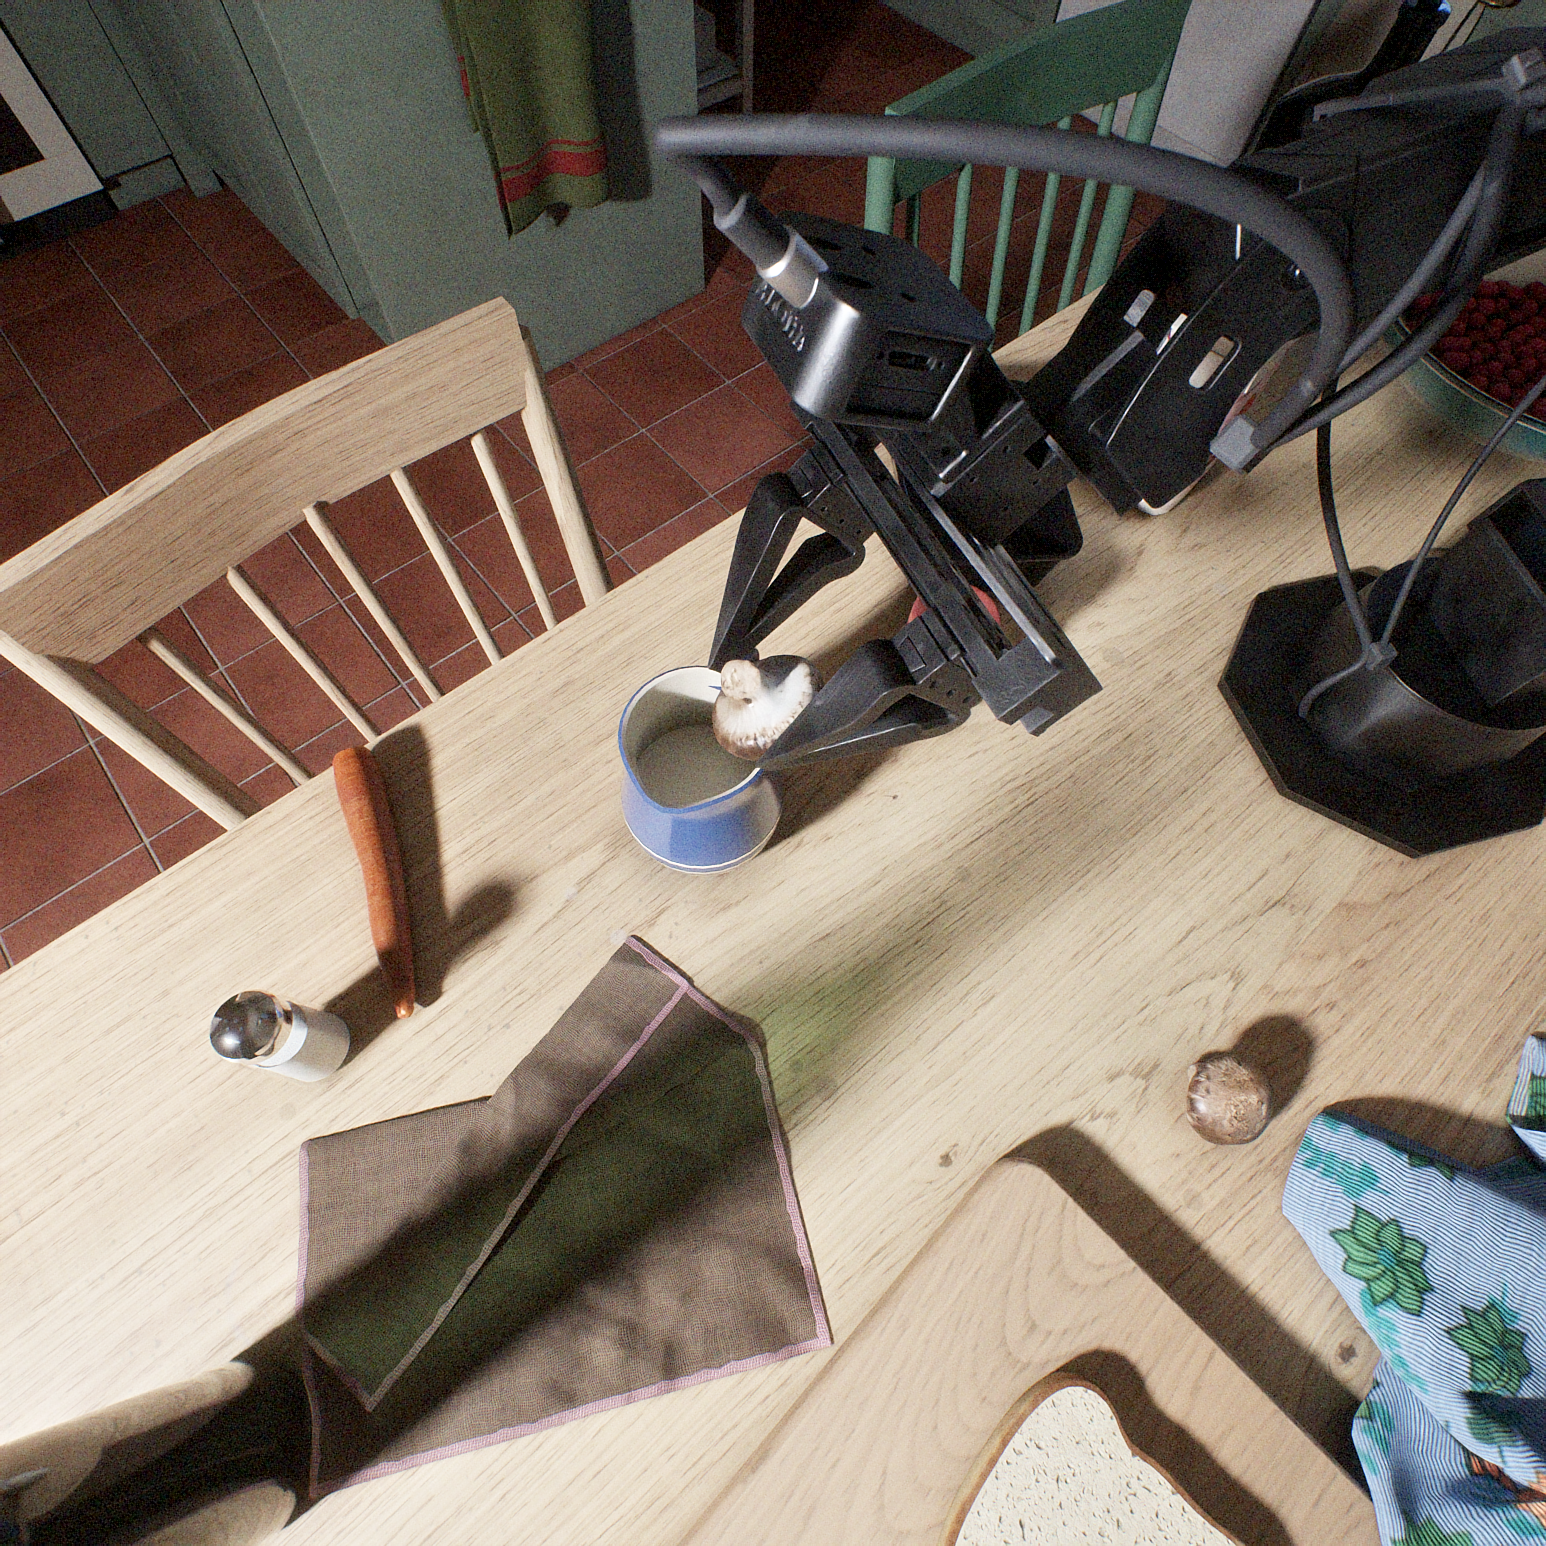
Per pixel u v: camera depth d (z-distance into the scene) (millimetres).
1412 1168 428
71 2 1691
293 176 1476
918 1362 395
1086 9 2044
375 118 1270
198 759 633
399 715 1438
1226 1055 451
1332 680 514
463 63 1278
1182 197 136
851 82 2331
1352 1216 423
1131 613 611
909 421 206
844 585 617
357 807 507
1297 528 648
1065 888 519
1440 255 205
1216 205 136
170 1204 437
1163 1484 367
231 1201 438
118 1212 435
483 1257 423
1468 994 496
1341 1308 426
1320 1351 418
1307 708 546
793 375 194
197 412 1746
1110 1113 464
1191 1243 437
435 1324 414
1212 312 221
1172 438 243
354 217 1348
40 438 1702
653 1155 449
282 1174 444
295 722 1429
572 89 1331
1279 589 610
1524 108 193
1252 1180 451
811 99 2290
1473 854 534
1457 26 1531
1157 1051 478
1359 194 210
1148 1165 453
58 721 1423
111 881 1303
